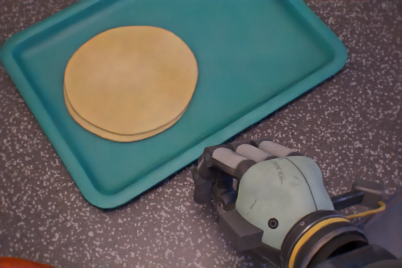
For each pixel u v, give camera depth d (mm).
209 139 610
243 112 640
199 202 498
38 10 717
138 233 583
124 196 582
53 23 685
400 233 1504
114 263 569
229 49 682
